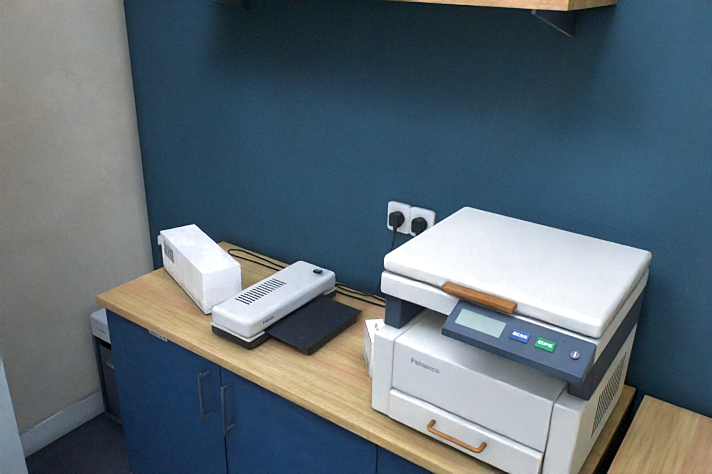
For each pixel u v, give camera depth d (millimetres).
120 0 2150
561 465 1155
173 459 1921
